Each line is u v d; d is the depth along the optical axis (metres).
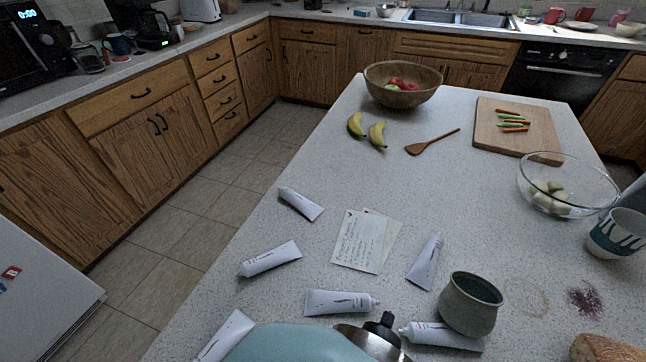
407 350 0.441
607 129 2.000
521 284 0.523
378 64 1.092
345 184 0.728
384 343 0.164
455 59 2.071
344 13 2.217
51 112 1.128
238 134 2.505
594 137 2.066
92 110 1.251
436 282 0.526
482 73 2.057
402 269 0.546
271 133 2.543
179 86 1.663
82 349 1.233
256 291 0.512
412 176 0.752
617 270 0.545
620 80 1.790
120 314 1.346
